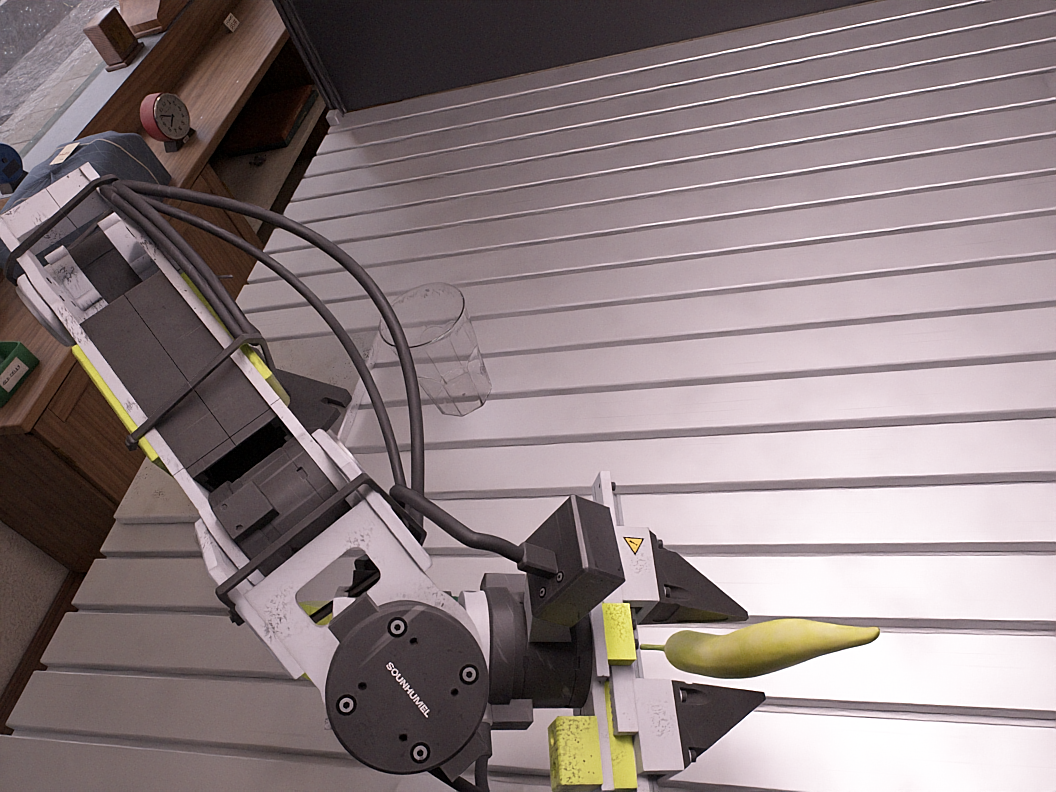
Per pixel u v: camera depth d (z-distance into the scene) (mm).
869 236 815
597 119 1098
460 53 1237
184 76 2177
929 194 819
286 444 409
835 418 682
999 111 876
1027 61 908
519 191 1042
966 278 736
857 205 840
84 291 506
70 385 1454
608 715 401
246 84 2008
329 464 394
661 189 956
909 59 976
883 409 674
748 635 422
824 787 510
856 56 1013
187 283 445
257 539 381
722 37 1140
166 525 838
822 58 1040
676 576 448
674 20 1147
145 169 1692
